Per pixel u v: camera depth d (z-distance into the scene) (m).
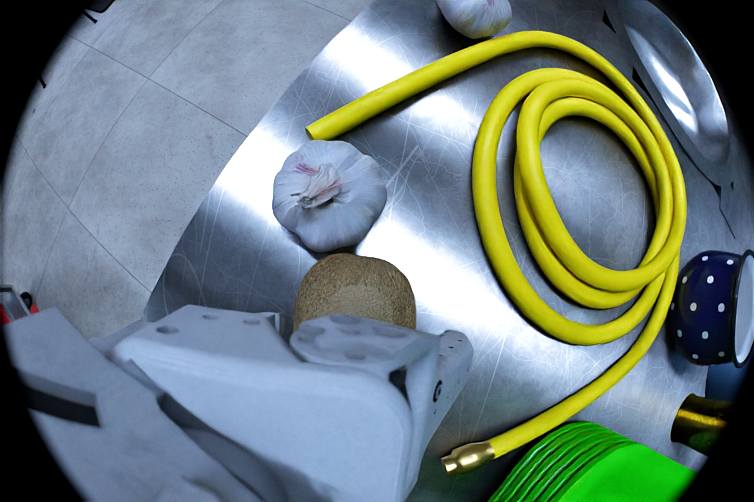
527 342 0.191
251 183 0.177
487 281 0.190
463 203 0.191
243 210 0.175
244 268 0.173
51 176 0.931
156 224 1.003
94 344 0.051
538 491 0.139
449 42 0.198
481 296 0.189
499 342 0.188
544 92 0.181
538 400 0.190
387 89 0.175
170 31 1.039
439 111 0.193
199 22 1.058
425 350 0.065
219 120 1.052
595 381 0.189
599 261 0.201
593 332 0.183
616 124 0.200
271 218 0.177
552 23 0.214
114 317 0.957
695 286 0.176
